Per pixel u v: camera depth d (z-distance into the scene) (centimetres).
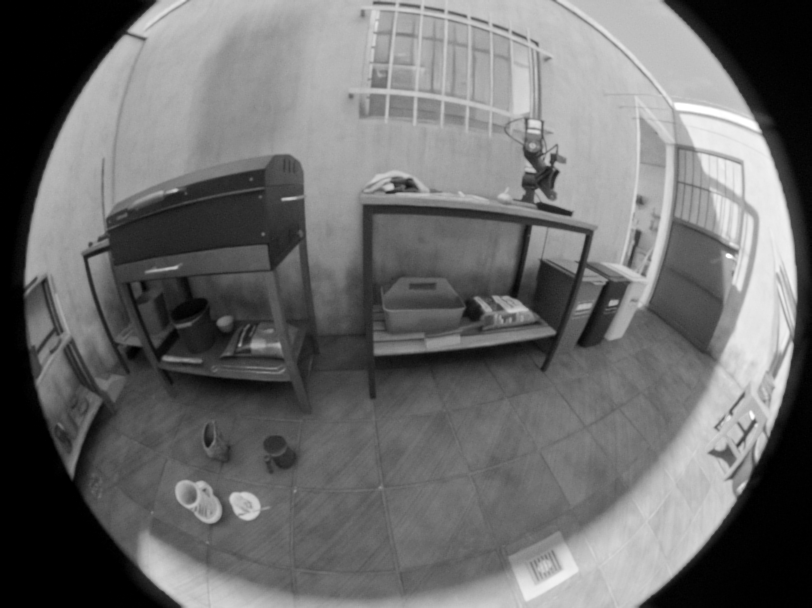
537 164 74.9
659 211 315.1
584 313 113.4
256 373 75.5
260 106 74.7
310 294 104.8
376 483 62.1
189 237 47.6
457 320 104.9
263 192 48.7
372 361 87.2
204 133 71.2
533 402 95.1
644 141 220.9
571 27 62.4
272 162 50.2
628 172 121.1
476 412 91.8
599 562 20.6
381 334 101.5
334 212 106.8
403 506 55.0
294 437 73.6
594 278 104.7
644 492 37.3
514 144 105.1
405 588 28.5
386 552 39.9
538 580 24.3
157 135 58.5
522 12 60.6
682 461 37.6
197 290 106.0
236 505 38.8
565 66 81.4
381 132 93.9
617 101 92.5
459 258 129.2
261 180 47.3
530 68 78.8
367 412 89.9
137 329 52.7
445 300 112.7
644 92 84.7
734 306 69.0
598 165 116.0
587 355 124.7
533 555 33.8
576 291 92.8
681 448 44.3
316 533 42.2
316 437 75.6
